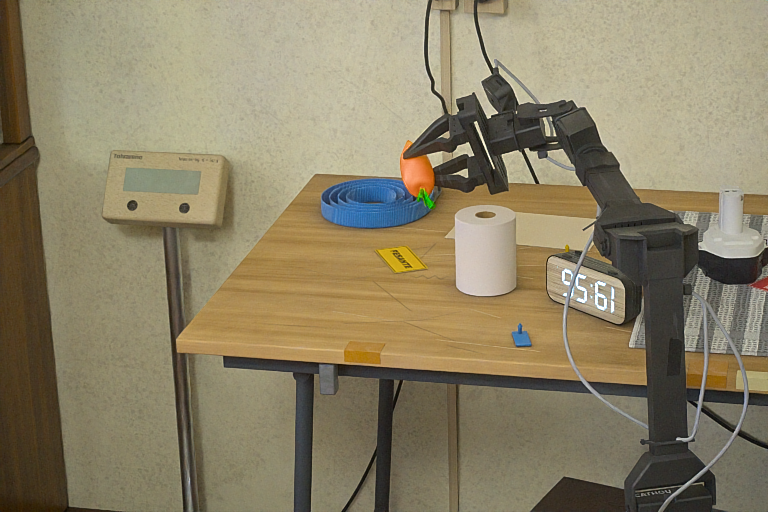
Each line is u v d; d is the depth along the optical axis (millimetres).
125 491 3526
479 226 2625
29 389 3350
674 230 2193
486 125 2508
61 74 3259
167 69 3210
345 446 3385
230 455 3446
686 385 2411
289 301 2669
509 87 2538
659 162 3069
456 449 3328
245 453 3437
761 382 2385
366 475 3372
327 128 3181
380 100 3142
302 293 2695
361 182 3059
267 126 3204
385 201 3037
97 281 3384
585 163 2369
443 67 3089
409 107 3134
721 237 2672
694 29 2980
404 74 3116
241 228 3282
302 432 2653
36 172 3336
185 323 3298
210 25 3165
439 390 3303
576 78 3052
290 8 3122
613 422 3248
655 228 2223
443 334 2544
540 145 2510
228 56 3177
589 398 3243
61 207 3349
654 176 3079
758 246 2654
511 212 2668
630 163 3080
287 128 3197
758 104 2998
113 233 3343
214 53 3180
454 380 2528
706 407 3199
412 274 2750
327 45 3129
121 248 3350
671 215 2263
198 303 3353
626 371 2423
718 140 3033
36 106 3291
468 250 2645
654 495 2235
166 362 3409
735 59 2982
